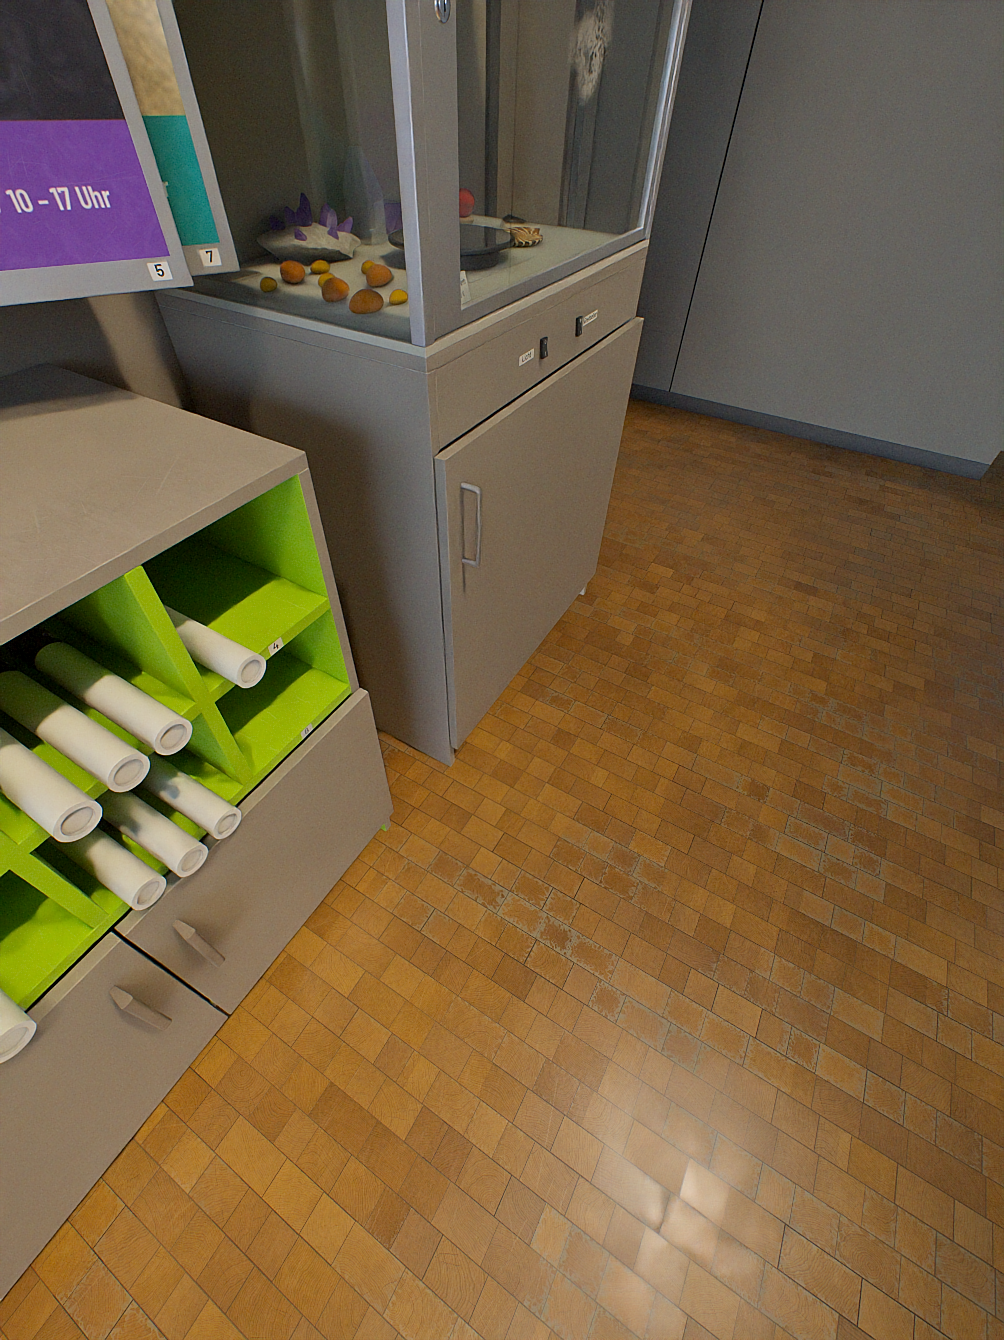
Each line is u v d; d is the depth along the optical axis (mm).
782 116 2064
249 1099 943
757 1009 1047
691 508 2231
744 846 1266
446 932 1130
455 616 1033
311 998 1046
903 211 2056
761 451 2575
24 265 563
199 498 569
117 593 553
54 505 555
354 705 906
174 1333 769
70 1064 669
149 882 650
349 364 782
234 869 799
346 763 956
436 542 916
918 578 1949
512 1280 809
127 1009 671
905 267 2143
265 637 721
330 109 1011
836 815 1323
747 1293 804
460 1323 780
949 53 1793
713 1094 959
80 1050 675
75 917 656
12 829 537
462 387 807
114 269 597
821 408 2563
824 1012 1046
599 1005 1047
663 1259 825
